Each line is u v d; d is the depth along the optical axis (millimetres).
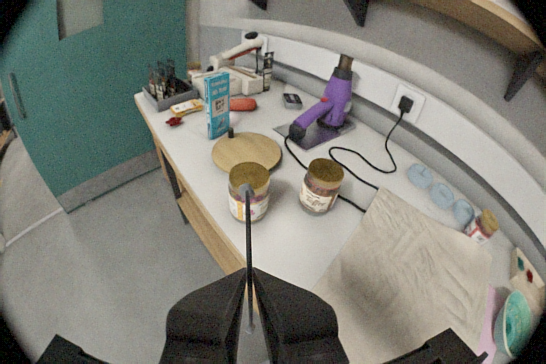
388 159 537
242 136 499
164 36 1064
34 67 531
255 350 845
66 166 1040
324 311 63
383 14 438
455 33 310
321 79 732
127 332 774
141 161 1520
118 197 1418
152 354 726
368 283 290
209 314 60
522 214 277
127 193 1459
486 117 344
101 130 1137
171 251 1191
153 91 652
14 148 1676
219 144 469
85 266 971
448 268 303
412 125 544
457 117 384
